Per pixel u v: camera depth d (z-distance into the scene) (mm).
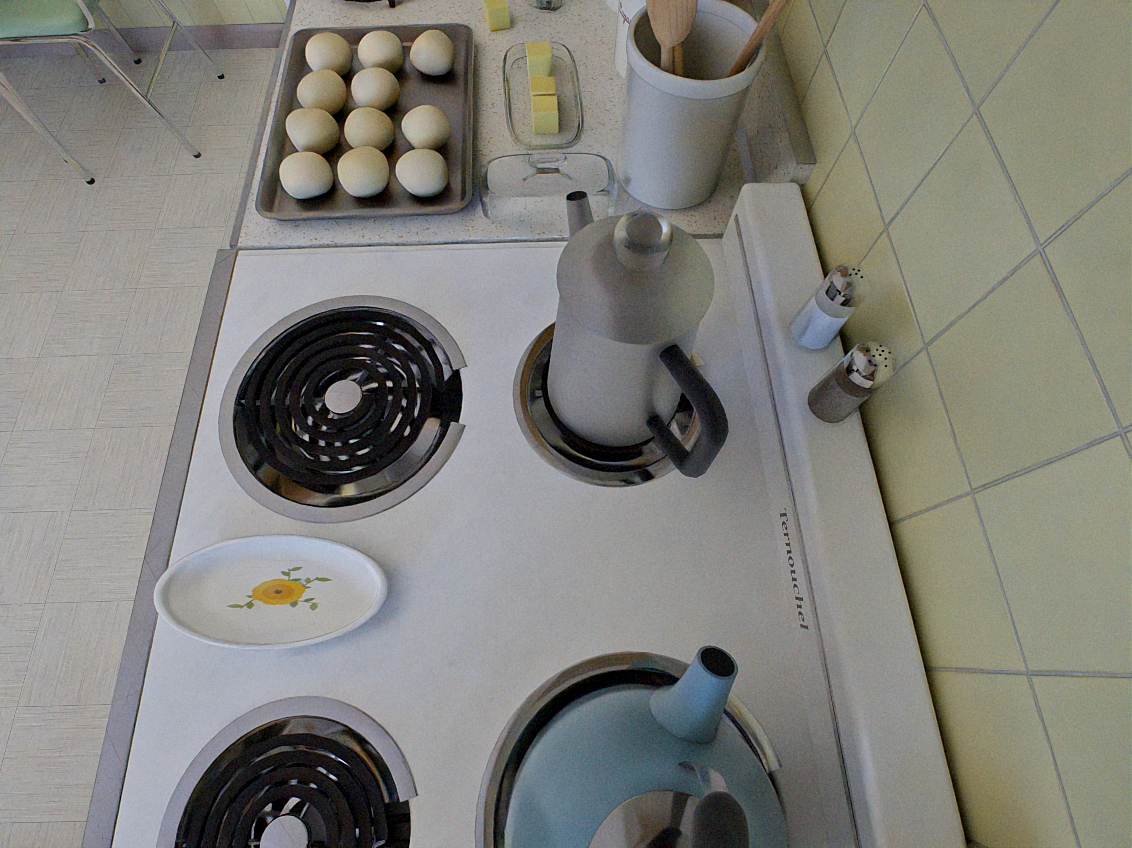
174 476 531
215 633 466
